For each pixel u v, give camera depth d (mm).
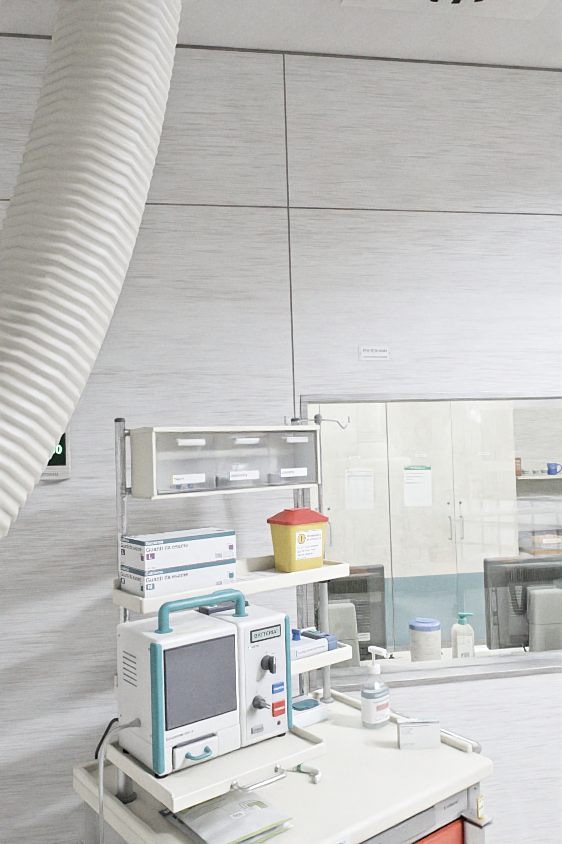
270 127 2238
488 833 2268
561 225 2393
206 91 2208
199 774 1308
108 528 2108
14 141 2106
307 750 1384
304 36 2180
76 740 2070
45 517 2079
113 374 2128
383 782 1524
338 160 2271
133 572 1577
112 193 597
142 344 2145
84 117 594
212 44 2208
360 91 2292
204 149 2200
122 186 604
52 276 561
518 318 2354
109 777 1585
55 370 556
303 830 1344
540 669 2315
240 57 2230
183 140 2190
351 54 2289
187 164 2189
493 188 2357
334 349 2245
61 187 580
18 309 551
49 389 549
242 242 2209
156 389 2147
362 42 2222
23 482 543
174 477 1620
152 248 2161
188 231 2182
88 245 580
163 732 1288
